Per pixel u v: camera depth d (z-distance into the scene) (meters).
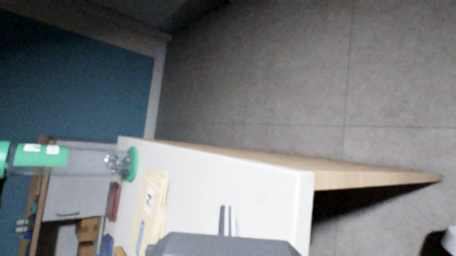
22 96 1.837
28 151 0.469
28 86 1.859
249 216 0.272
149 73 2.470
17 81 1.818
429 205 0.713
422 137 0.749
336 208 0.925
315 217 0.986
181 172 0.410
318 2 1.124
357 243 0.850
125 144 0.698
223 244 0.170
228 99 1.570
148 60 2.462
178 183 0.413
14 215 1.814
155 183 0.461
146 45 2.447
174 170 0.432
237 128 1.456
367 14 0.936
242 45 1.534
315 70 1.084
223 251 0.164
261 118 1.308
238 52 1.557
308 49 1.130
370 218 0.829
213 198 0.329
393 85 0.831
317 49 1.092
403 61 0.818
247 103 1.416
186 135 1.949
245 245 0.171
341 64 0.991
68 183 1.619
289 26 1.244
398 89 0.818
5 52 1.774
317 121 1.040
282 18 1.291
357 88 0.926
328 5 1.079
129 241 0.560
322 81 1.049
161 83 2.541
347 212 0.891
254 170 0.276
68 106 2.027
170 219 0.418
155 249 0.172
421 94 0.766
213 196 0.330
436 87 0.739
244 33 1.535
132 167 0.594
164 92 2.446
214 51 1.793
